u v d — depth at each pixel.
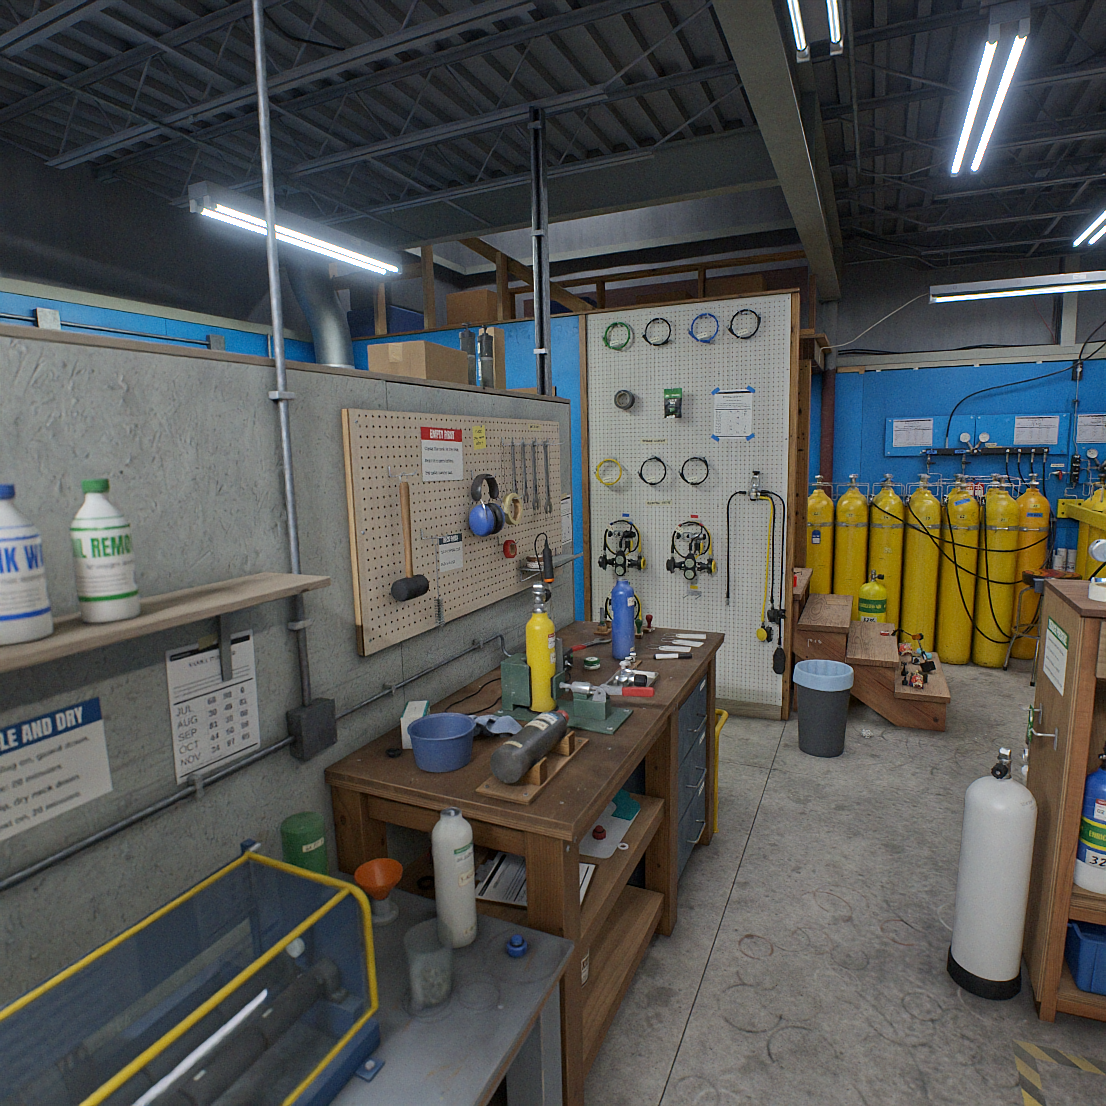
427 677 2.028
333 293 4.430
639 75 3.022
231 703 1.394
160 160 3.634
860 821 2.961
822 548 5.283
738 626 4.122
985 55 2.118
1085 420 4.906
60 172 3.533
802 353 4.697
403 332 4.771
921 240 5.335
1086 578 4.626
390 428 1.787
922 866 2.624
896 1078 1.729
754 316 3.830
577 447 4.379
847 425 5.599
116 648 1.173
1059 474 4.970
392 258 3.617
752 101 2.252
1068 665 1.788
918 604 5.049
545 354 2.750
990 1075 1.721
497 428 2.293
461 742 1.613
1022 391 5.060
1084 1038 1.813
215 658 1.356
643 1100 1.698
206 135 3.335
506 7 2.015
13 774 1.027
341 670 1.692
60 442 1.075
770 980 2.083
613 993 1.850
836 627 3.987
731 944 2.245
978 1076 1.720
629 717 1.919
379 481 1.756
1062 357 4.926
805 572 4.715
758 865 2.673
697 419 4.045
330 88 2.975
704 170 3.611
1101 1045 1.787
